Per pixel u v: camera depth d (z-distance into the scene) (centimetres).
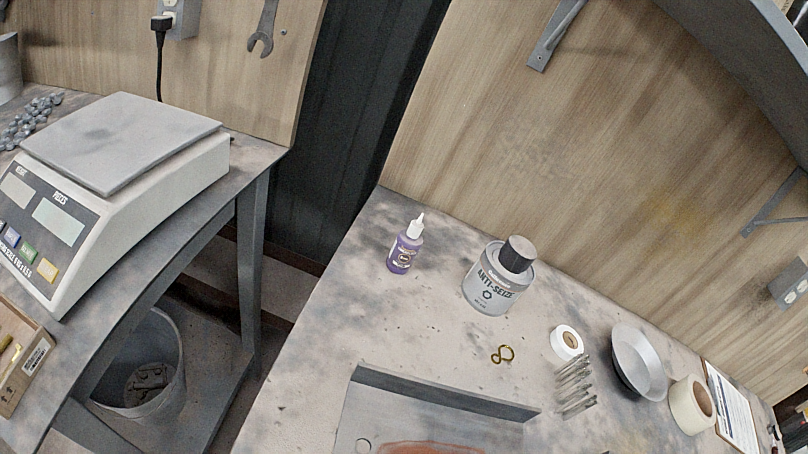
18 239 21.6
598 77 34.7
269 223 101.3
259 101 47.8
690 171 38.8
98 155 26.6
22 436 16.4
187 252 49.4
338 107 67.5
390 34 53.8
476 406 33.3
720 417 52.4
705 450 44.8
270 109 48.7
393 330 38.3
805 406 67.4
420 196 55.9
